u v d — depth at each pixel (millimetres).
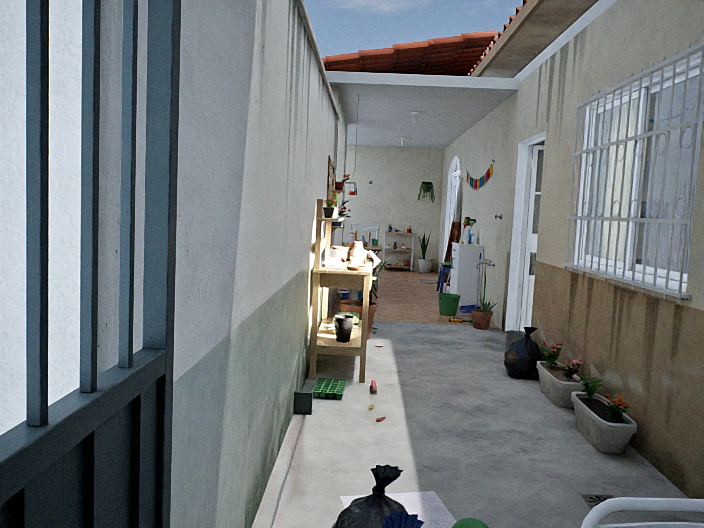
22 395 891
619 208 3609
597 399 3702
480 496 2719
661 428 3082
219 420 1727
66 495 684
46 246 594
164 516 970
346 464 2993
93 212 692
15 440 564
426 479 2867
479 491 2768
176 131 935
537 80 5754
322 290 5734
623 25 3808
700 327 2772
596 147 4013
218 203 1591
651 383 3210
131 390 803
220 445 1756
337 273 4331
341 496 2657
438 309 7948
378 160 12891
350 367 4830
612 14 3996
